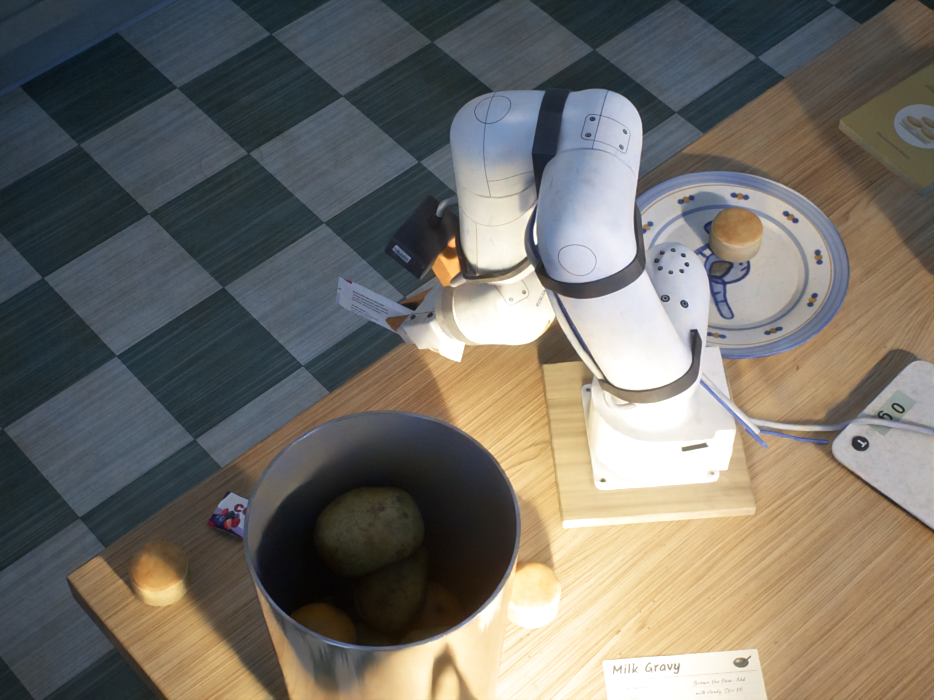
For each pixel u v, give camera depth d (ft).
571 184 4.632
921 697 5.465
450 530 5.282
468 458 4.943
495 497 4.935
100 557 5.738
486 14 11.600
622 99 4.844
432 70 11.281
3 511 9.271
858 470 5.898
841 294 6.318
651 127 10.995
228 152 10.835
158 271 10.261
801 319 6.270
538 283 5.415
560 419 6.024
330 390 9.760
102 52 11.353
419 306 5.804
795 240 6.521
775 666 5.524
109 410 9.666
